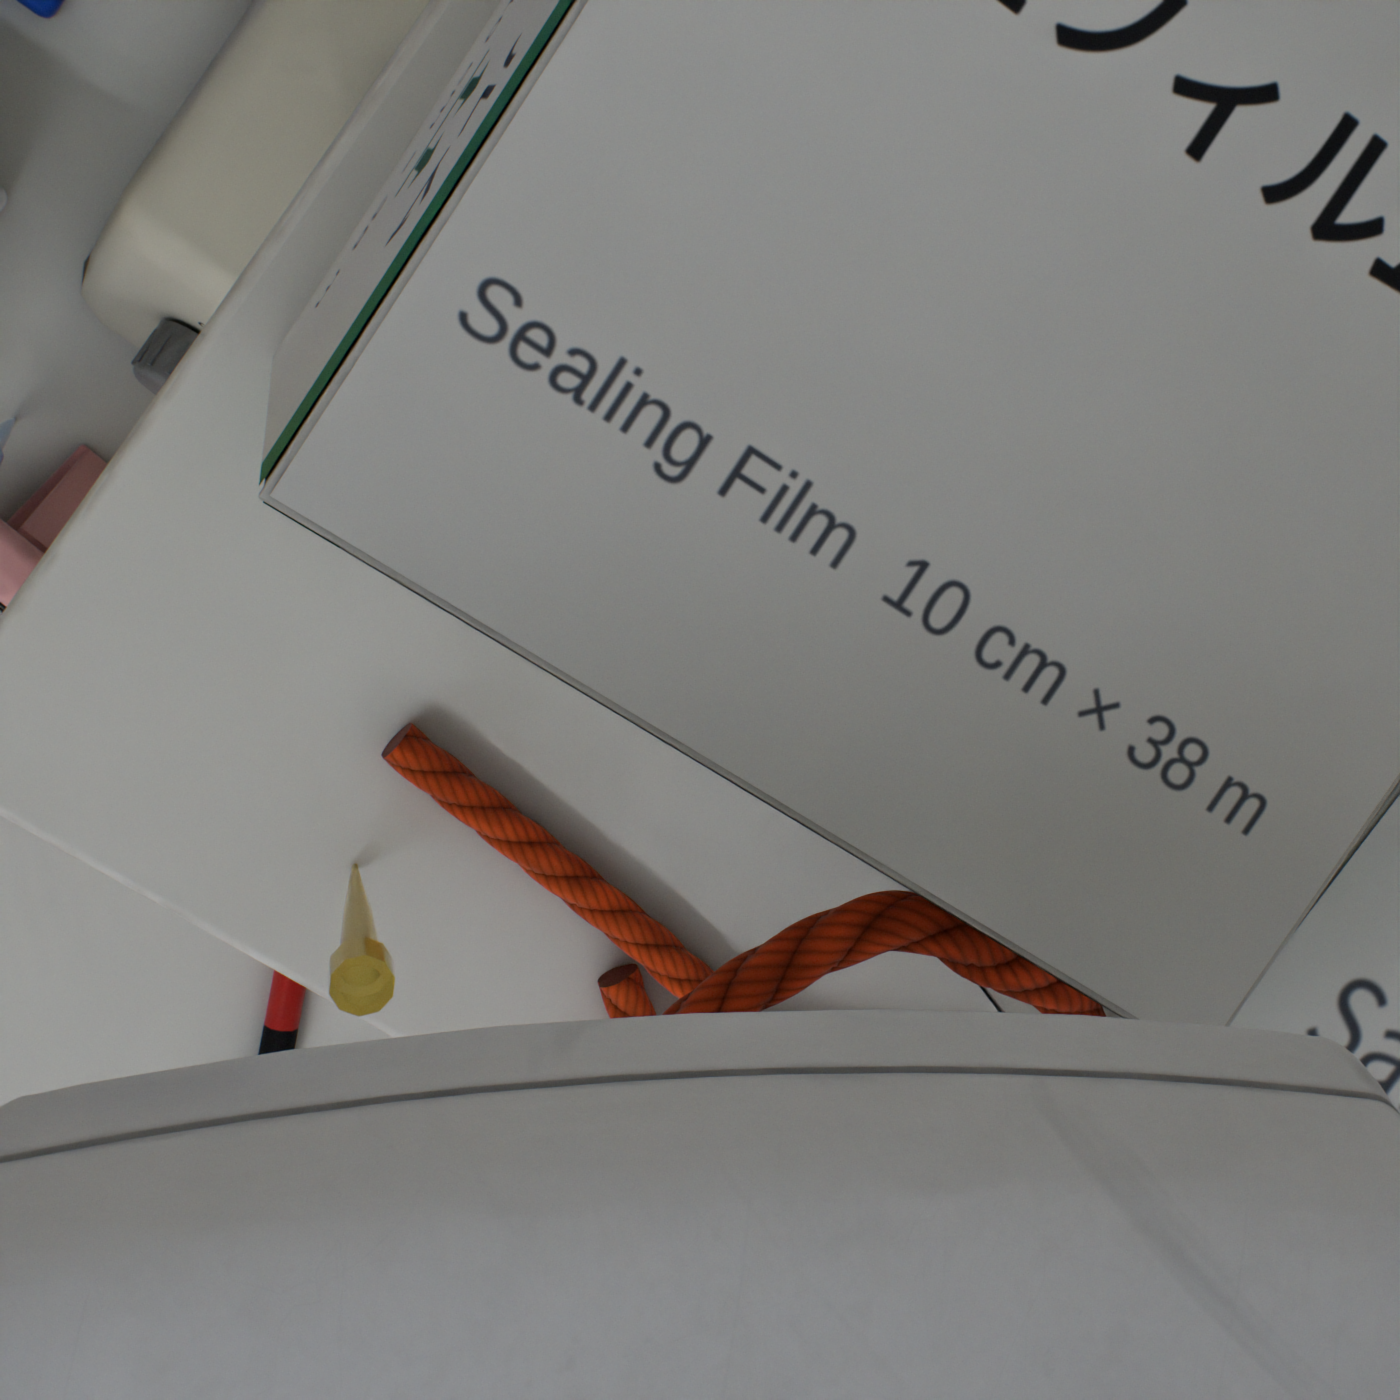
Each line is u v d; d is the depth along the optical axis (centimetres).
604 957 36.4
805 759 23.7
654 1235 9.2
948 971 37.8
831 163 22.3
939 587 23.6
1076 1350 9.3
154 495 33.3
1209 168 23.2
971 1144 9.6
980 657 23.8
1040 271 23.1
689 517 22.8
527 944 36.0
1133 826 24.7
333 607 34.2
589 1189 9.3
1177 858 24.9
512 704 35.1
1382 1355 9.5
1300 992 27.9
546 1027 10.5
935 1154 9.5
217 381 33.1
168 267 57.2
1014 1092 9.9
